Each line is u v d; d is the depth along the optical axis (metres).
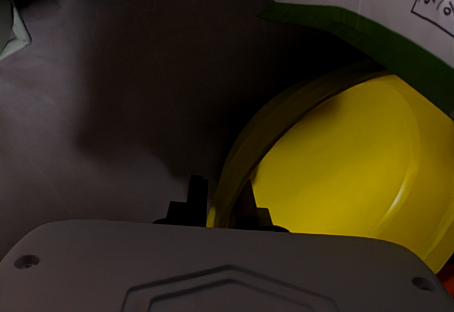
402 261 0.095
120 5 0.155
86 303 0.070
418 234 0.224
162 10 0.161
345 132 0.203
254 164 0.144
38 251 0.085
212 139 0.193
